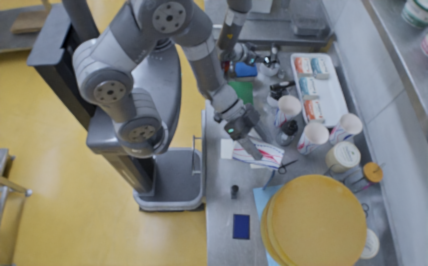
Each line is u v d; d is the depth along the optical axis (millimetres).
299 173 960
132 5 351
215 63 520
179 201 1503
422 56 550
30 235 1596
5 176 1770
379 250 838
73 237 1610
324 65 1156
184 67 2291
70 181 1780
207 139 1011
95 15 2591
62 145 1904
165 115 713
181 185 1547
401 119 839
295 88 1142
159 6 336
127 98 466
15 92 2116
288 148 1006
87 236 1619
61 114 2028
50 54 541
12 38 2100
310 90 1086
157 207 1500
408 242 789
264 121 1058
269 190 923
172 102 733
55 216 1664
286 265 721
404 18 610
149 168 1442
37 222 1638
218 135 1021
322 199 712
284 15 1325
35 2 2708
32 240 1582
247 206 897
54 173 1801
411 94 517
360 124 918
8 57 2307
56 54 541
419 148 757
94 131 682
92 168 1832
